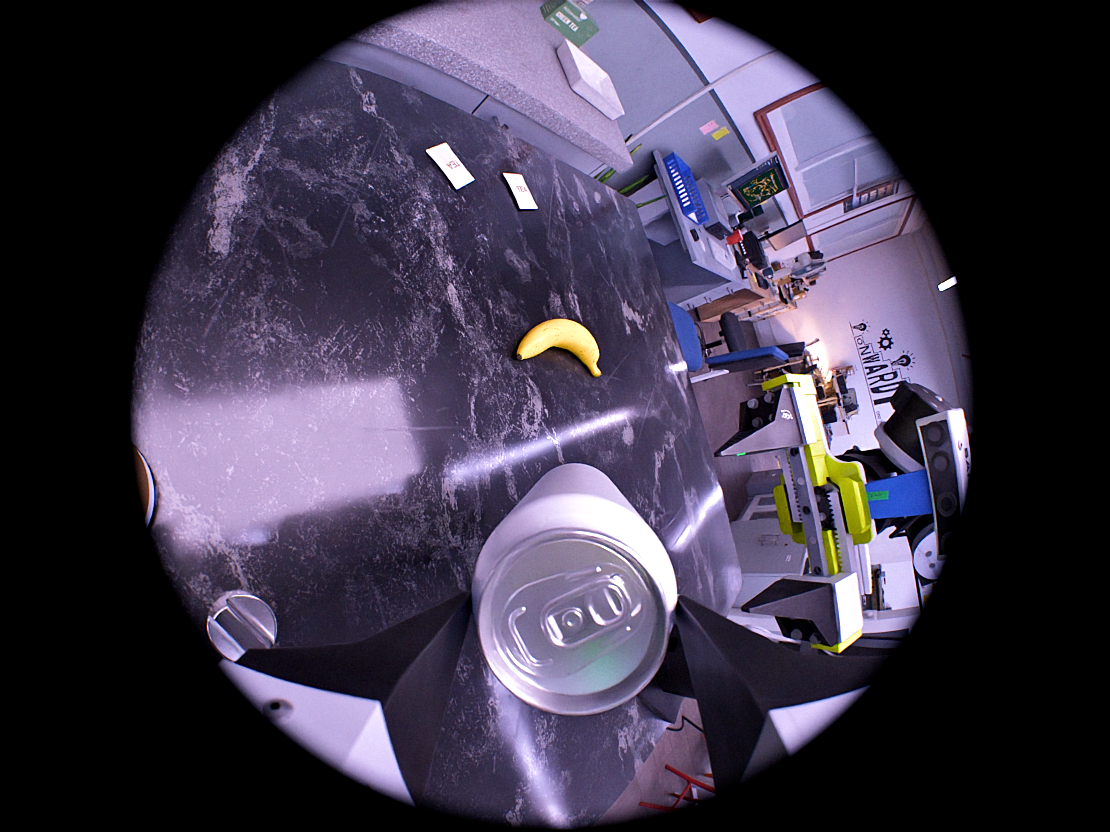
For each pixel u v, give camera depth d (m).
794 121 1.765
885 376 5.018
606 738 0.391
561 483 0.145
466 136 0.454
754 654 0.073
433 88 0.555
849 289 5.153
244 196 0.246
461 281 0.394
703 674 0.085
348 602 0.246
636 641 0.097
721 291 2.621
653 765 1.764
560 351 0.494
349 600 0.247
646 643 0.097
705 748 2.190
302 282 0.271
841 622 0.192
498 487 0.368
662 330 0.768
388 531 0.280
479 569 0.112
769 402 0.235
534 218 0.521
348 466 0.270
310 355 0.266
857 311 5.134
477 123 0.477
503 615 0.100
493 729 0.297
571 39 0.809
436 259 0.375
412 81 0.527
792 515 0.250
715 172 2.086
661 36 1.067
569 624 0.098
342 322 0.290
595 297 0.595
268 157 0.263
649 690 0.445
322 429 0.262
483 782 0.274
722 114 1.560
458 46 0.470
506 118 0.671
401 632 0.085
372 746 0.052
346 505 0.262
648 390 0.657
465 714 0.284
